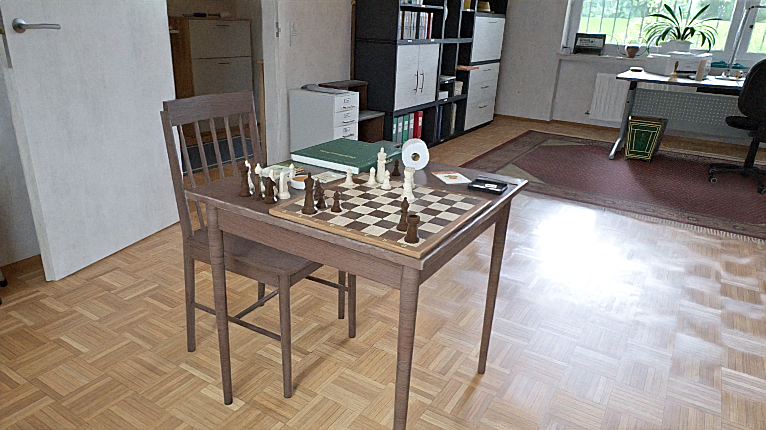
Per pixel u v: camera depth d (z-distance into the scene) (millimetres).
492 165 4399
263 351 1868
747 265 2755
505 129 5949
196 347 1872
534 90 6365
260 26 5096
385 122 4175
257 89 5368
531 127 6137
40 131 2073
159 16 2563
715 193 3932
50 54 2061
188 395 1639
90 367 1743
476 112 5650
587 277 2537
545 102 6337
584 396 1721
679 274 2616
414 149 1602
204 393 1651
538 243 2903
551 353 1938
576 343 2006
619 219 3327
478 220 1253
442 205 1286
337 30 3923
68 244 2281
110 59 2332
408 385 1195
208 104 1705
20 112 1993
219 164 1766
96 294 2180
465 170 1648
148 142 2629
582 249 2853
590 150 5102
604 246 2906
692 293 2432
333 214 1194
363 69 4141
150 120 2618
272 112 3616
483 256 2709
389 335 1998
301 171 1541
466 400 1676
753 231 3210
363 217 1185
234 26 4919
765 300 2401
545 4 6023
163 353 1831
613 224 3237
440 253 1086
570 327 2110
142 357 1805
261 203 1281
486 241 2896
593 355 1938
